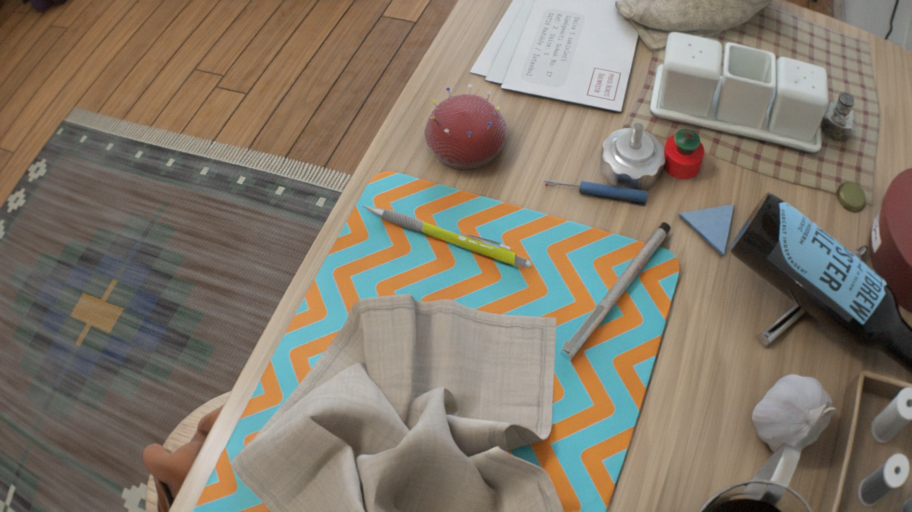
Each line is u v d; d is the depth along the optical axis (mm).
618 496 477
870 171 607
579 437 500
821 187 600
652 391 517
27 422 1326
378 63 1798
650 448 494
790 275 495
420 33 1848
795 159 618
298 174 1620
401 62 1794
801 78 590
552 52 703
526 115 667
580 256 579
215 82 1813
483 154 619
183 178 1642
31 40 2037
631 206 605
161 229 1568
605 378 522
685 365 525
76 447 1295
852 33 712
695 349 532
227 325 1427
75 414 1335
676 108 648
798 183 604
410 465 460
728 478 475
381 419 486
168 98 1799
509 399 518
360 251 596
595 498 475
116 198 1628
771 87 587
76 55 1951
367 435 494
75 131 1767
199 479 503
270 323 570
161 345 1411
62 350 1417
